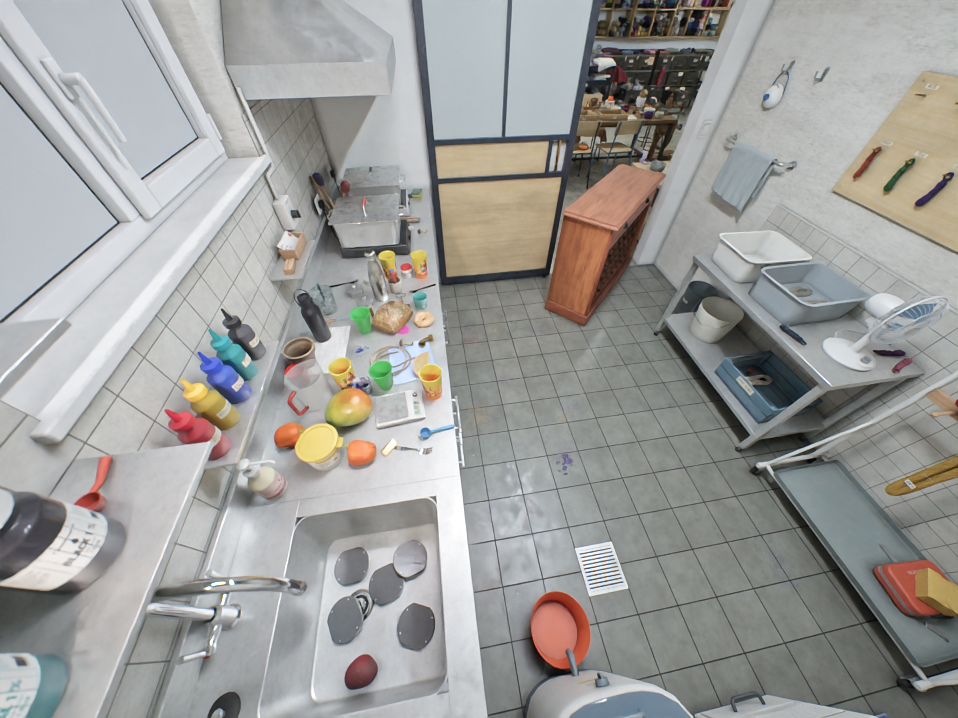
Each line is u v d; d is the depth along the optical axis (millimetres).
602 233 2196
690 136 2512
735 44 2114
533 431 2111
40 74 648
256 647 759
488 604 1518
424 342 1375
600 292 2889
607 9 6236
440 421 1159
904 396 1602
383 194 2039
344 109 2054
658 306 2940
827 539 1588
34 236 652
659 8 6290
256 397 906
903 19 1459
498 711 1291
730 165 2297
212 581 531
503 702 1307
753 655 1401
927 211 1448
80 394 552
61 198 708
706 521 1758
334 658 934
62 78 672
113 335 638
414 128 2188
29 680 340
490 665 1380
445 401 1215
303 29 1160
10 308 603
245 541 905
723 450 2029
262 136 1337
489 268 3076
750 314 1818
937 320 1328
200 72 1099
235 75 1147
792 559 1640
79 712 357
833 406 1914
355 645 953
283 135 1542
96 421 594
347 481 1017
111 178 797
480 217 2688
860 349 1531
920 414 1552
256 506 967
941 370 1468
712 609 1507
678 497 1841
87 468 541
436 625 984
